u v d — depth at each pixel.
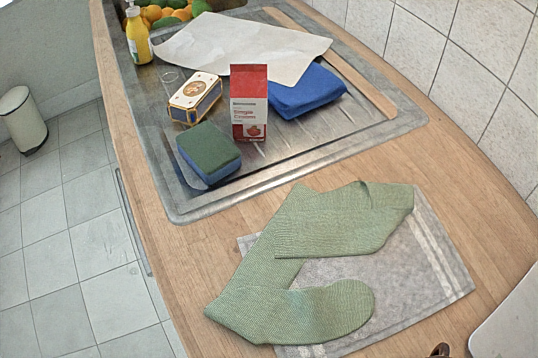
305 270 0.430
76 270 1.343
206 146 0.523
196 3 1.033
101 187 1.626
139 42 0.674
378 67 0.716
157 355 1.144
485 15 0.435
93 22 0.897
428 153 0.560
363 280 0.419
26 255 1.365
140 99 0.639
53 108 1.935
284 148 0.567
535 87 0.400
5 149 1.806
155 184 0.514
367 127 0.597
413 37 0.622
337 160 0.544
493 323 0.351
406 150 0.563
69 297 1.260
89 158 1.746
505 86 0.461
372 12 0.698
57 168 1.703
